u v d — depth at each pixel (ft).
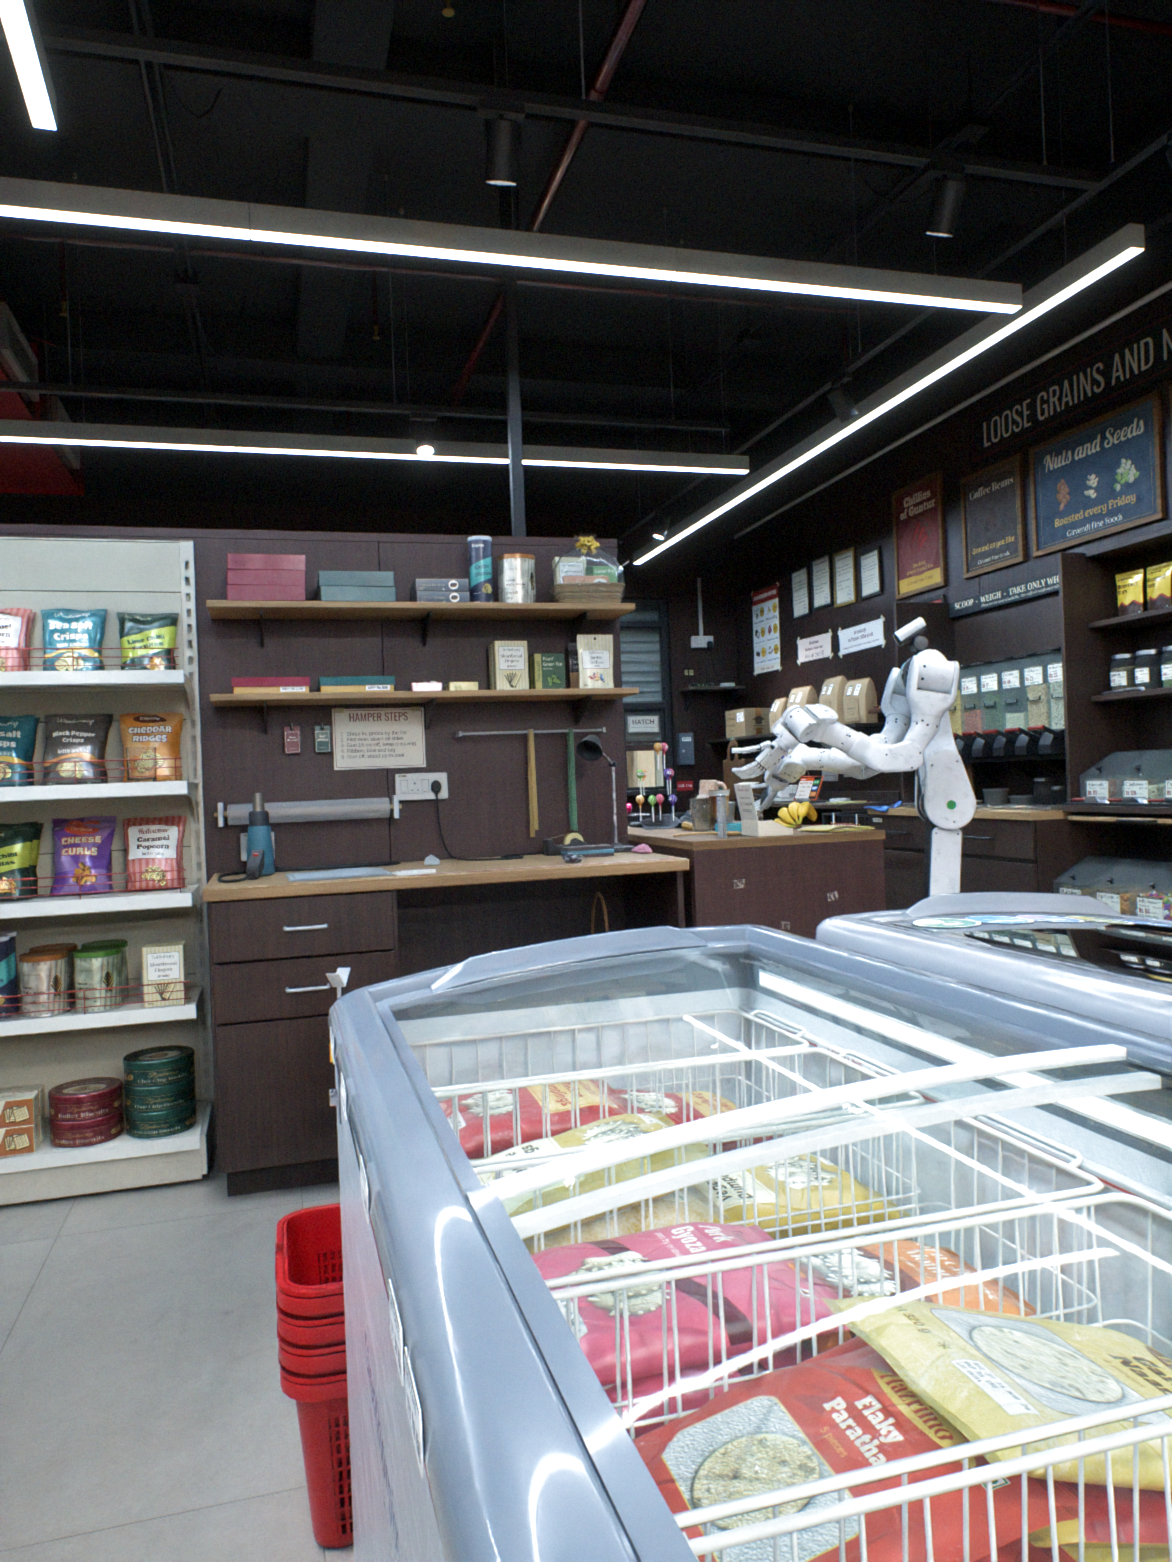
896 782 20.210
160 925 10.853
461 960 11.726
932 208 9.212
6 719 10.344
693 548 26.562
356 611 10.988
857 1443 2.088
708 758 26.604
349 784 11.492
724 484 26.811
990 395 17.188
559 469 25.635
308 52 11.816
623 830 12.338
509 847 11.966
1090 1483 1.927
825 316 19.966
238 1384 6.492
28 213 8.750
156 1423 6.122
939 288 11.015
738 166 13.649
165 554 10.908
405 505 24.613
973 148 14.170
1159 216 13.552
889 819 17.237
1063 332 15.579
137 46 7.401
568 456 16.219
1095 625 14.139
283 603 10.563
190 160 14.263
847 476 21.501
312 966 9.555
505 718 11.972
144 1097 9.786
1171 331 13.654
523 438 25.400
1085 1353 2.361
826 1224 3.571
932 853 11.355
